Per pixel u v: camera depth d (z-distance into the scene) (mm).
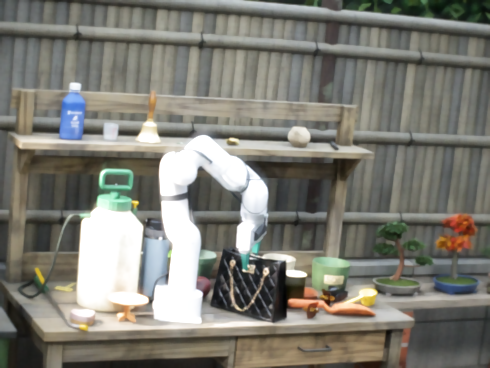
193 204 4452
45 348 3590
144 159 4090
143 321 3726
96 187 4284
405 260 4867
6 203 4162
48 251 4265
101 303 3761
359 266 4753
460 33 4757
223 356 3861
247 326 3795
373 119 4691
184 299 3744
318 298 4191
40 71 4116
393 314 4089
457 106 4836
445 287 4565
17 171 3901
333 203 4415
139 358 3703
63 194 4241
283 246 4649
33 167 3936
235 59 4407
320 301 4008
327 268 4254
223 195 4499
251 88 4449
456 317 5021
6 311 3987
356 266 4747
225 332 3767
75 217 4259
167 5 4235
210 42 4328
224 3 4320
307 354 3941
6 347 3609
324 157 4214
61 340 3549
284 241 4645
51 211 4228
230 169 3727
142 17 4225
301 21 4476
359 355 4026
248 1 4376
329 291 4188
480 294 4618
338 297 4164
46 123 4144
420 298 4475
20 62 4077
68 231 4276
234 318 3859
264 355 3876
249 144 4178
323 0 4524
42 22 4085
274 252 4379
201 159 3697
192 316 3767
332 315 4005
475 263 4987
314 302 4001
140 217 4360
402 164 4786
